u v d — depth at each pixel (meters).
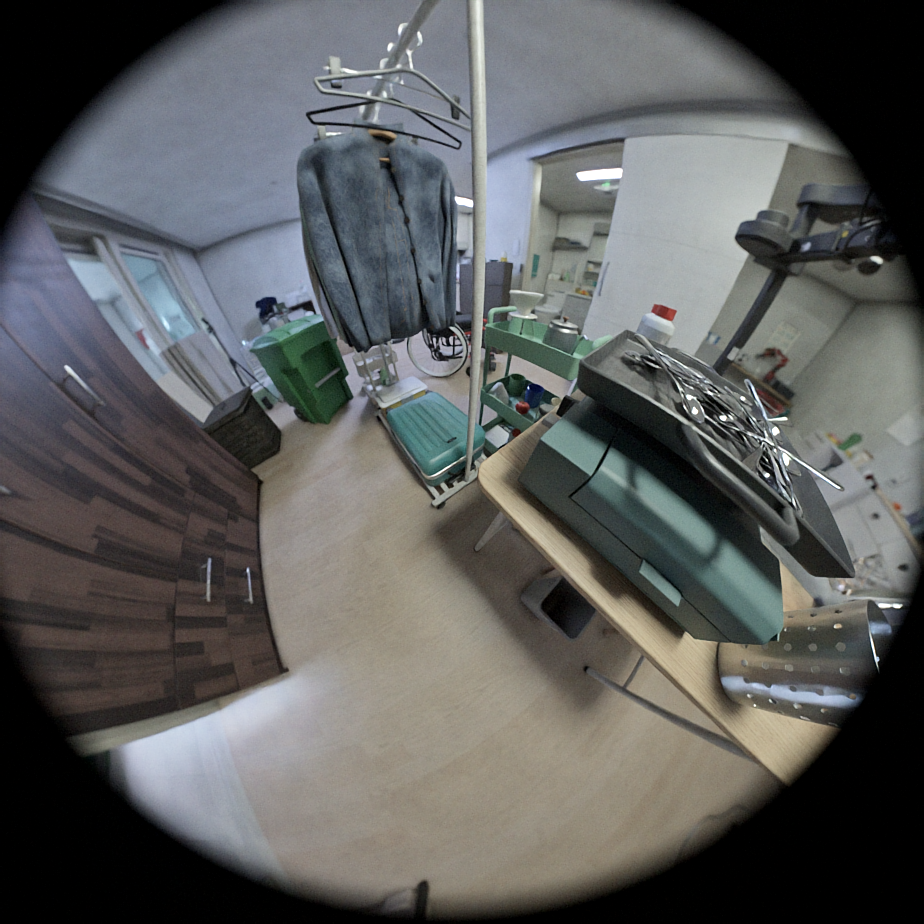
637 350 0.215
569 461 0.122
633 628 0.081
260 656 0.271
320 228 0.261
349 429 1.319
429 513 0.867
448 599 0.596
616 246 0.719
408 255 0.433
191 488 0.408
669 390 0.129
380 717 0.256
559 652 0.400
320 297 0.576
